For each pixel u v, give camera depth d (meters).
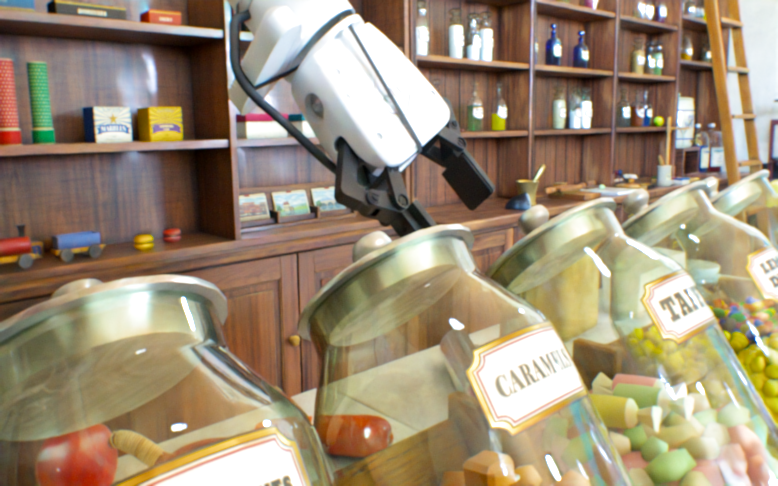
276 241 2.022
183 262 1.757
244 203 2.129
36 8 1.722
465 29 2.877
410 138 0.480
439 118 0.509
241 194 2.140
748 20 4.351
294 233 2.066
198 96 2.008
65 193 1.816
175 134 1.836
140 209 1.965
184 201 2.059
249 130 1.986
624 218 3.213
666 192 3.440
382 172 0.479
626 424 0.410
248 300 1.925
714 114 4.529
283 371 2.038
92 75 1.834
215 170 1.974
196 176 2.078
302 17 0.474
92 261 1.654
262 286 1.961
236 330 1.907
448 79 2.833
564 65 3.435
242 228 2.077
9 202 1.723
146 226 1.983
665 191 3.431
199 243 1.891
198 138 2.039
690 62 4.069
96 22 1.611
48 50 1.752
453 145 0.531
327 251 2.109
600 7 3.454
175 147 1.782
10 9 1.498
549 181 3.444
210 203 2.024
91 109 1.684
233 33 0.473
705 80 4.550
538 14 3.234
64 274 1.606
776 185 0.968
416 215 0.474
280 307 2.007
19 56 1.706
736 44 3.935
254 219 2.139
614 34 3.410
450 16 2.803
